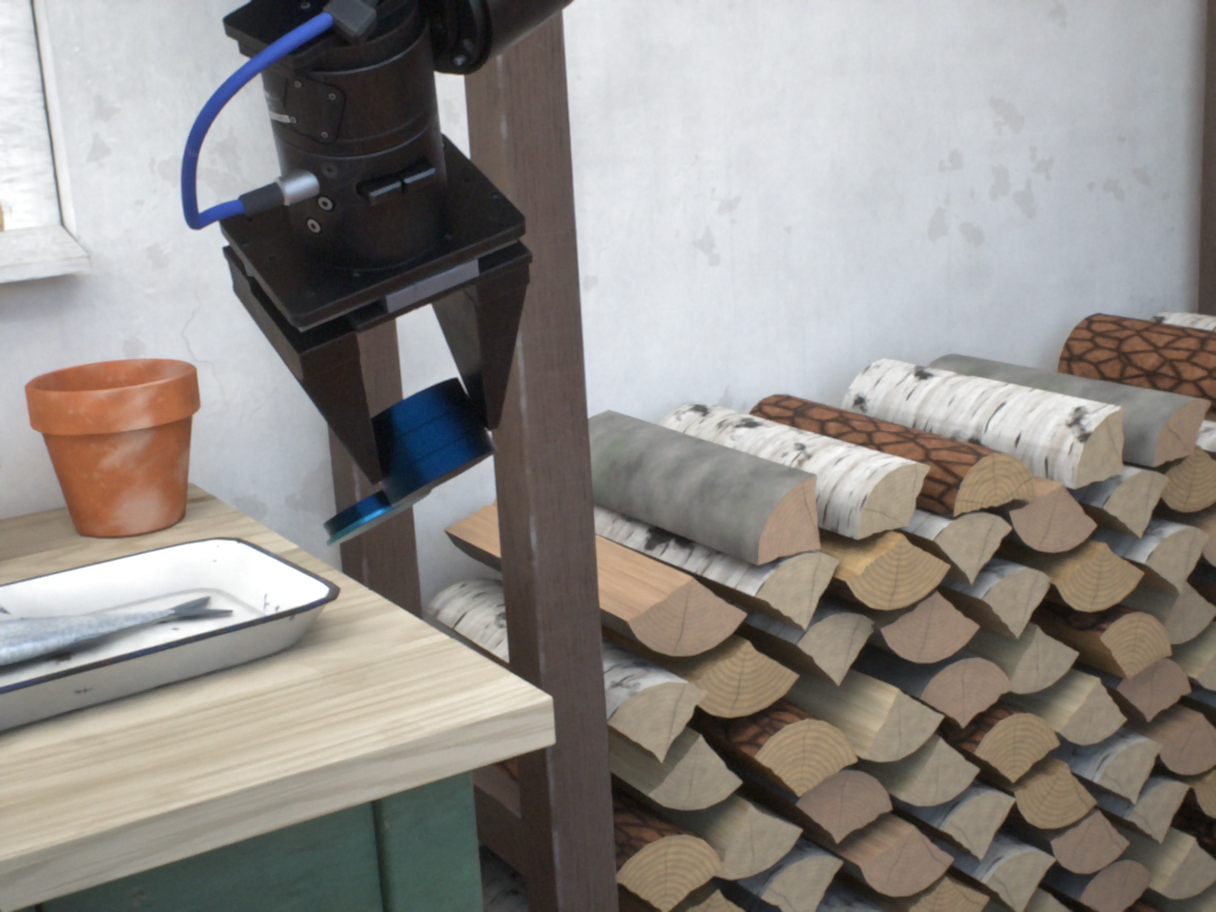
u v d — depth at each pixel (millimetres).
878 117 1679
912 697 1418
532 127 1053
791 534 1269
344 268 644
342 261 642
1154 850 1609
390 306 648
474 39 622
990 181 1775
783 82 1609
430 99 614
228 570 1074
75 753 843
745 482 1300
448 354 1472
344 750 828
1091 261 1879
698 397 1622
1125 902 1575
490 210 667
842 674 1333
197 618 1025
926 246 1743
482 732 860
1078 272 1871
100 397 1162
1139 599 1569
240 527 1218
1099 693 1484
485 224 661
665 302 1583
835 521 1326
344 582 1084
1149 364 1723
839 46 1637
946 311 1775
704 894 1304
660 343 1588
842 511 1320
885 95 1679
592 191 1518
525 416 1089
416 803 893
